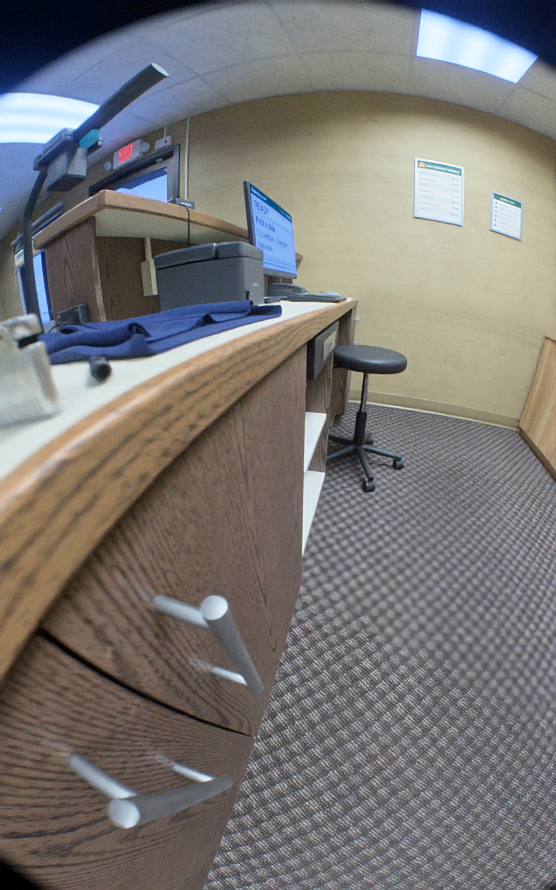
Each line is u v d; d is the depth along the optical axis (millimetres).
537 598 741
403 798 347
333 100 716
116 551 97
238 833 284
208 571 184
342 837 279
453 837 221
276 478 330
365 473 1229
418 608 778
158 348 162
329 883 166
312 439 838
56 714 56
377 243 1374
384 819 308
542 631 639
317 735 502
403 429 1731
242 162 1133
